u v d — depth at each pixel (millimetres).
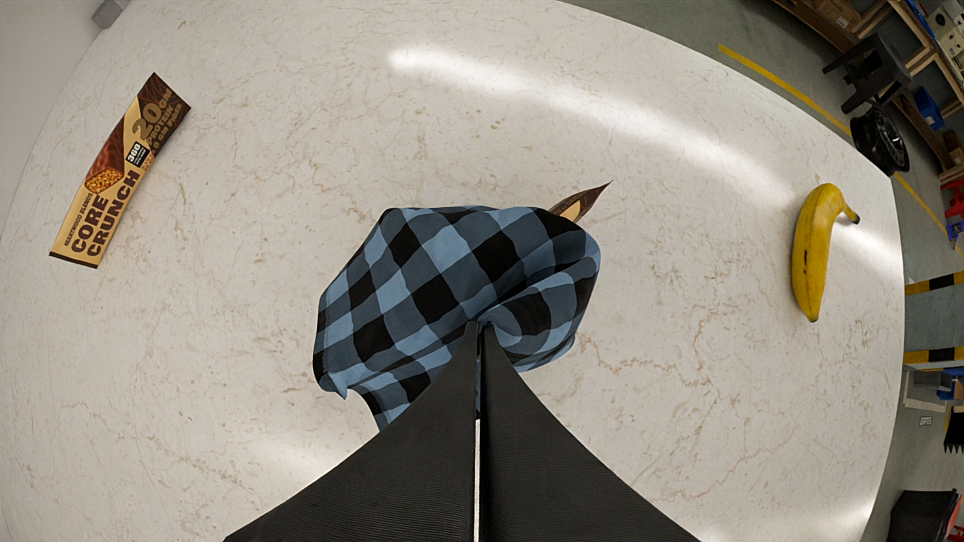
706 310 234
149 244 223
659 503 200
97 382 191
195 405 199
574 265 159
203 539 172
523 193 247
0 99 144
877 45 878
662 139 266
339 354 160
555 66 277
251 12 285
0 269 196
